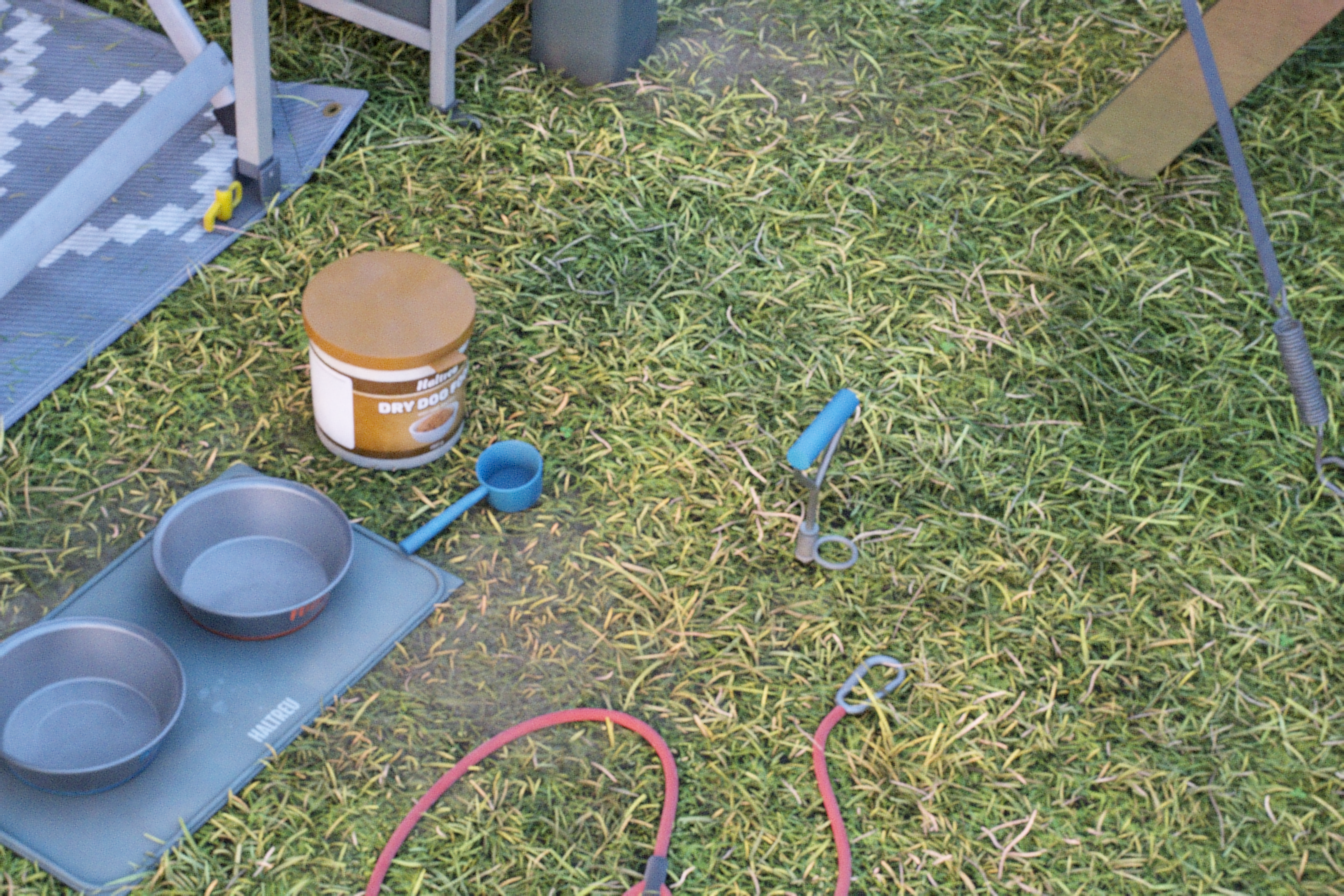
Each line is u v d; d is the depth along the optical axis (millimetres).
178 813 2035
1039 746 2147
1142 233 2660
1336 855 2078
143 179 2646
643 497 2344
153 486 2304
